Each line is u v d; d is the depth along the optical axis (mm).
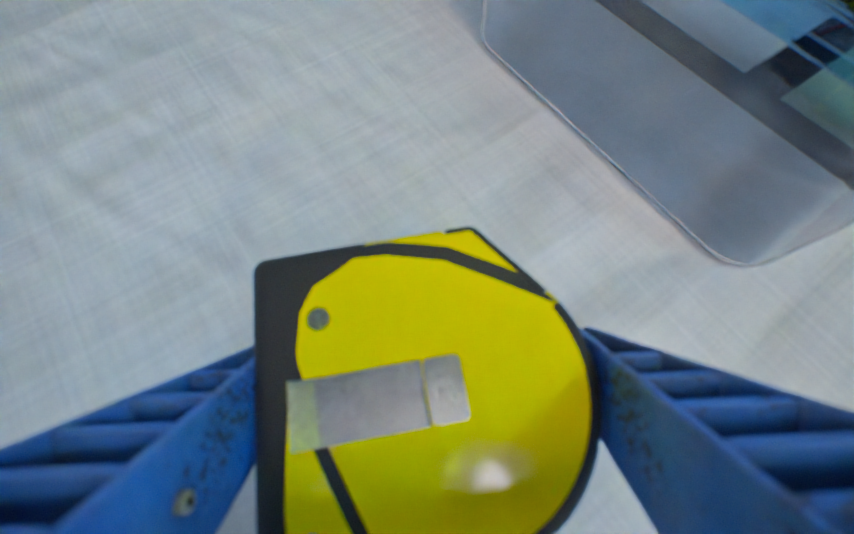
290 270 99
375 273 98
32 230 153
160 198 160
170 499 62
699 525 59
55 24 201
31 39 196
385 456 84
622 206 163
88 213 156
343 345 92
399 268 99
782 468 55
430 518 79
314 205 160
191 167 166
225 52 195
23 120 175
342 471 83
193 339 137
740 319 144
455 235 102
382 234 155
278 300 96
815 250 156
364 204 161
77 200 159
